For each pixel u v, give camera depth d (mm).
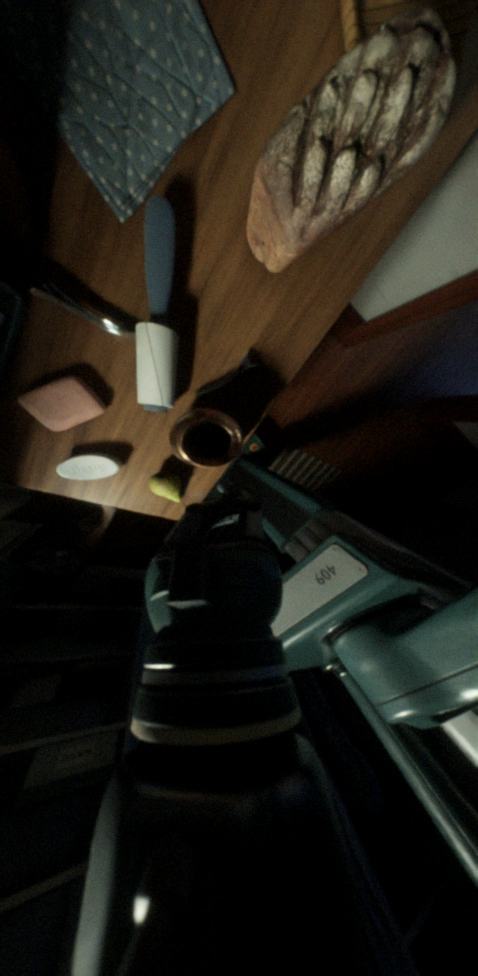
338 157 152
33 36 145
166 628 80
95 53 153
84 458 304
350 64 138
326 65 178
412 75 135
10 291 208
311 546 468
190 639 69
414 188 233
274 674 66
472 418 1168
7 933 596
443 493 1820
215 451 355
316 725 1207
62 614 1209
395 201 236
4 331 225
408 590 194
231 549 103
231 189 205
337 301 279
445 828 192
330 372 1114
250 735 51
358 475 1639
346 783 1018
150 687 66
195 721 53
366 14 168
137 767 54
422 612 194
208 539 1681
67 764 720
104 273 219
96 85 160
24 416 277
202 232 218
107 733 820
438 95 146
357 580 190
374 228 245
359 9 164
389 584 174
